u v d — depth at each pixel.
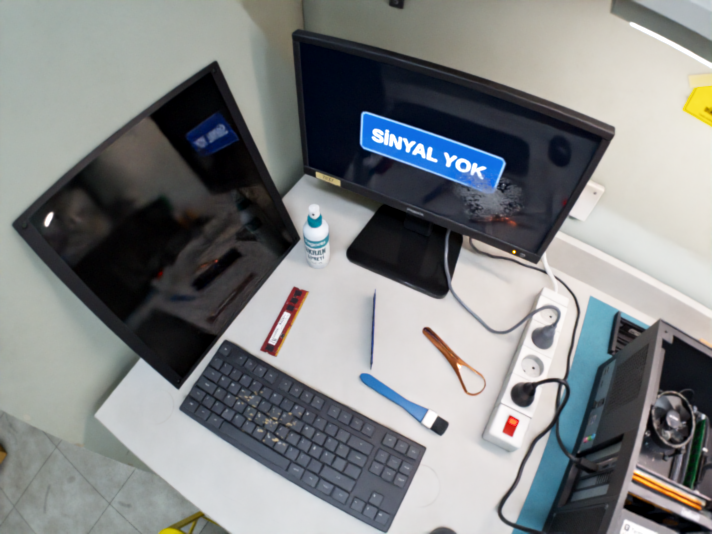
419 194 0.662
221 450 0.576
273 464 0.558
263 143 0.760
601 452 0.496
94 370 0.594
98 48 0.386
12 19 0.279
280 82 0.718
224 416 0.588
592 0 0.430
